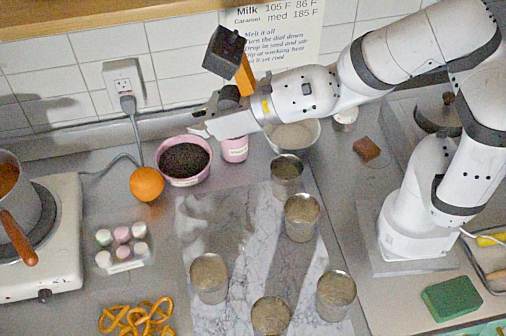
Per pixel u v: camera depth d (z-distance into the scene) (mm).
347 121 1221
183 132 1257
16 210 936
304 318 961
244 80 731
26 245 817
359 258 1040
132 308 959
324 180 1167
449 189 723
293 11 1079
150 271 1032
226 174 1184
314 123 1220
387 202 1015
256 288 1002
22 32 738
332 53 1199
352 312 968
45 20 735
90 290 1008
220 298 965
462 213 750
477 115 633
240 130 782
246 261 1040
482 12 618
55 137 1179
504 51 665
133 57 1088
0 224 929
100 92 1142
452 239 991
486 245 1033
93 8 751
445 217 772
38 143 1182
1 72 1046
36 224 1010
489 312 961
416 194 898
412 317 959
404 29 649
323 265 1030
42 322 968
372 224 1071
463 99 662
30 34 744
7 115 1136
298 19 1098
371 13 1130
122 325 947
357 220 1097
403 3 1127
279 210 1116
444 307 937
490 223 1085
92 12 744
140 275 1027
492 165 663
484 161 659
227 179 1175
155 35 1056
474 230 1059
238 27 1081
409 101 1172
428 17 636
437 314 934
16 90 1089
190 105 1232
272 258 1043
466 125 651
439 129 1093
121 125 1194
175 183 1143
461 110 668
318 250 1052
